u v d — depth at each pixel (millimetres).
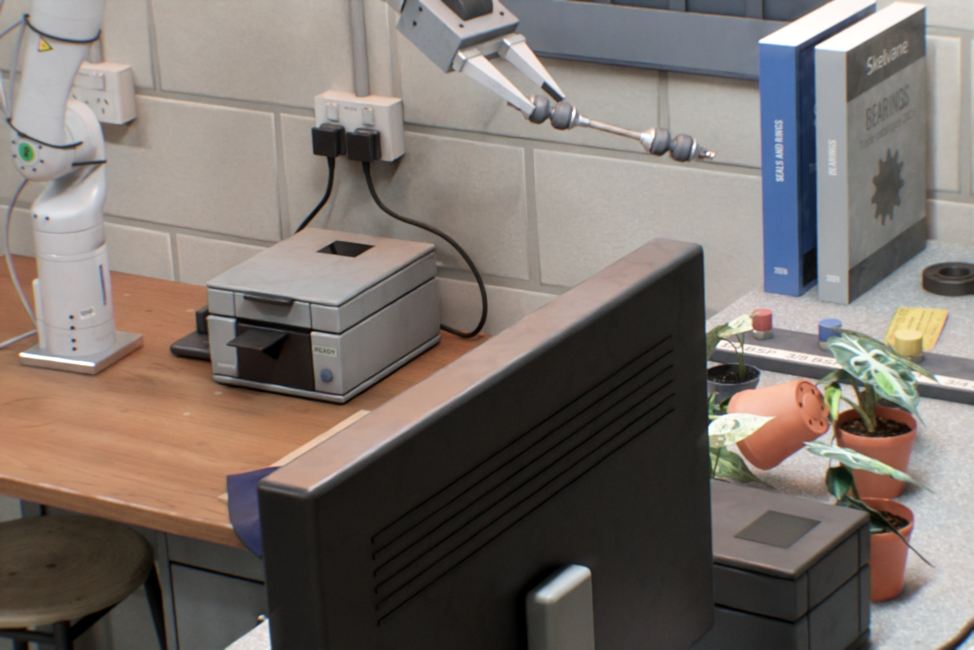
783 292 3292
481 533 1977
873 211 3272
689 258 2184
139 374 3776
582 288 2119
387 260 3724
